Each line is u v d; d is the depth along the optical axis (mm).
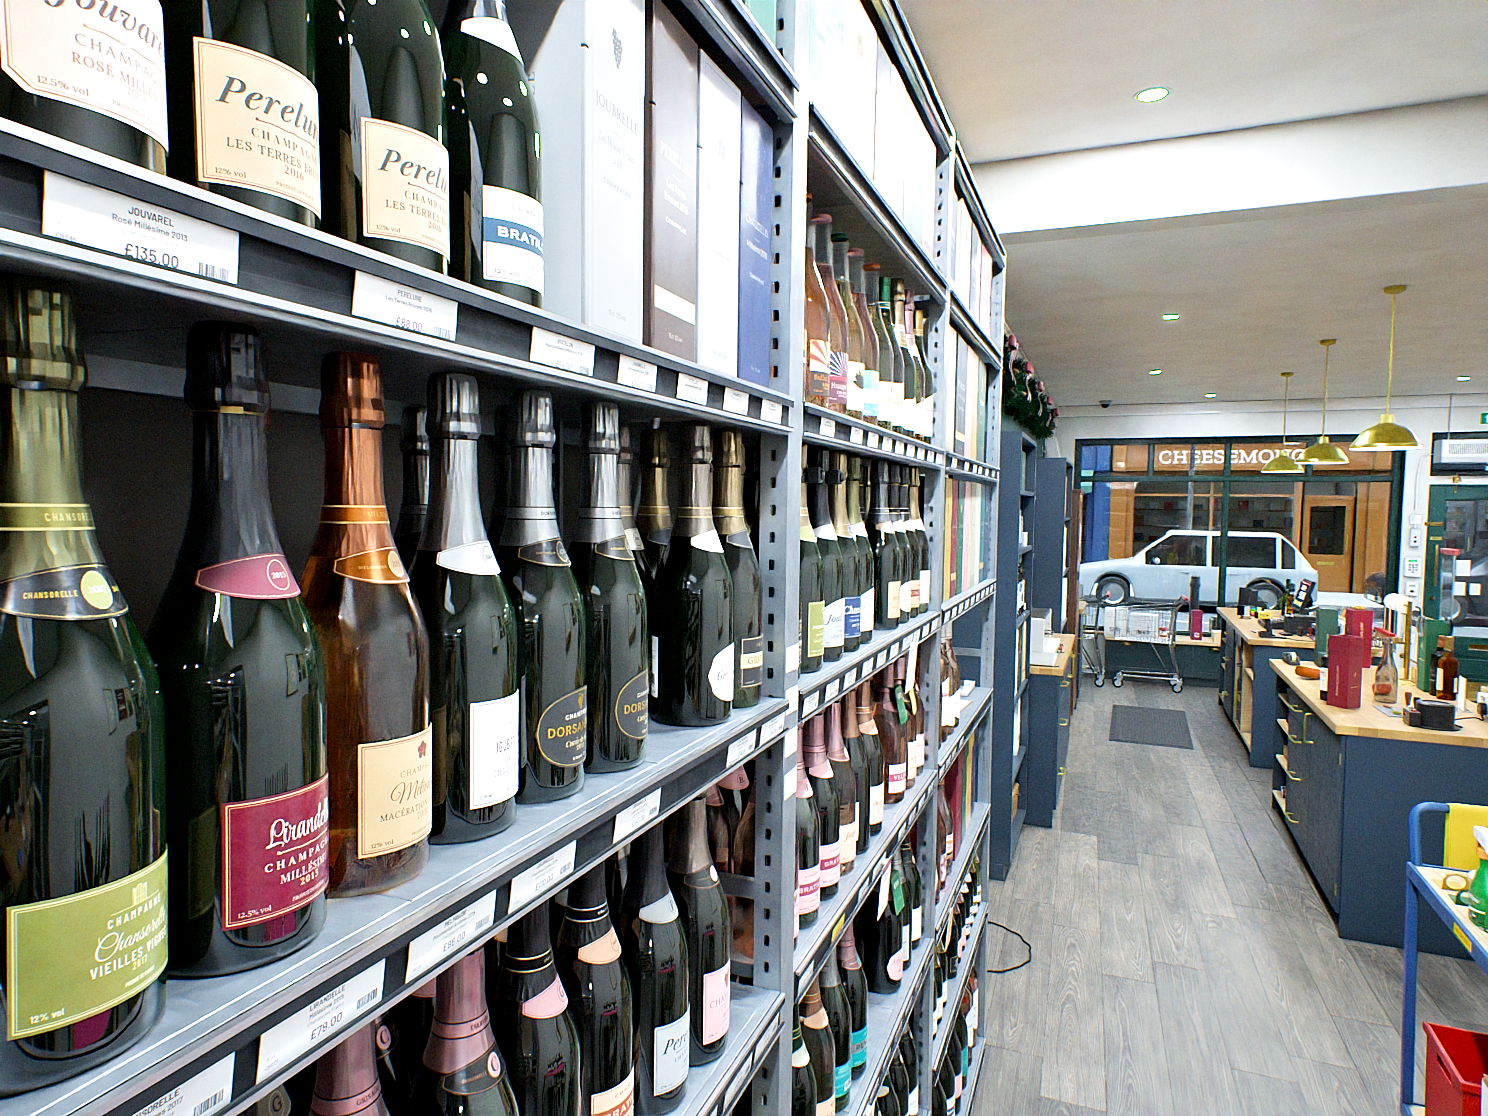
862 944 1921
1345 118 2717
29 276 386
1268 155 2788
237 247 416
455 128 634
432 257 571
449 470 653
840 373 1384
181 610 464
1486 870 2318
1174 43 2303
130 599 806
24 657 374
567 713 738
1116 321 5667
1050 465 6888
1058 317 5559
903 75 1740
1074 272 4500
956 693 2527
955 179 2283
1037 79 2490
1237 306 5237
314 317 452
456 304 549
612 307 758
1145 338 6225
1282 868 4902
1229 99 2613
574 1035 773
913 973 1989
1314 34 2266
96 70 378
